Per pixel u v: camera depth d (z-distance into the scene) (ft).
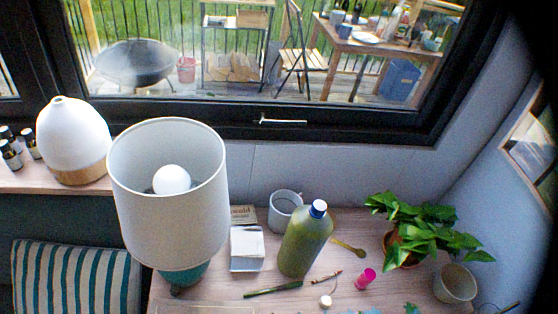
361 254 2.346
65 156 1.509
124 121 1.992
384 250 2.321
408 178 2.442
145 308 2.841
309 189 2.497
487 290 2.048
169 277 1.880
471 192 2.301
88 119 1.541
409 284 2.180
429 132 2.131
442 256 2.374
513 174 1.878
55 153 1.493
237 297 2.045
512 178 1.887
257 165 2.248
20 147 1.846
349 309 2.019
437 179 2.471
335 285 2.153
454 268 2.099
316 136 2.118
